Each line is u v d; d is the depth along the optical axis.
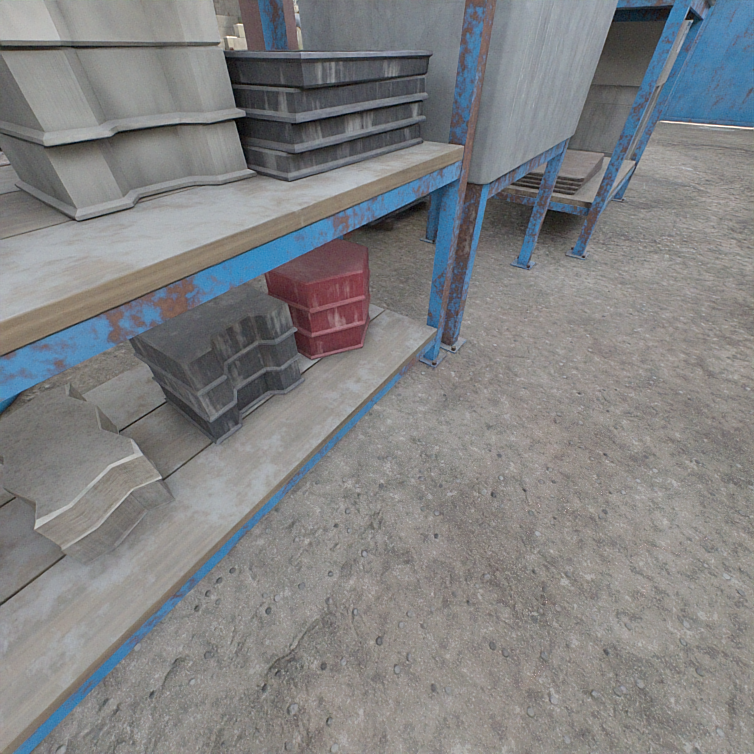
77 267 0.277
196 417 0.632
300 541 0.629
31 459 0.466
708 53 3.630
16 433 0.497
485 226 1.729
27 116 0.305
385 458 0.756
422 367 0.970
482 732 0.454
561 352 1.017
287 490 0.621
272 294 0.751
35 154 0.335
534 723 0.460
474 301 1.221
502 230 1.691
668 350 1.023
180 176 0.428
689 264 1.425
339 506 0.677
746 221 1.774
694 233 1.661
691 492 0.697
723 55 3.583
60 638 0.429
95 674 0.426
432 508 0.674
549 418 0.836
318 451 0.650
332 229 0.437
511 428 0.815
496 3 0.549
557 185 1.457
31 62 0.282
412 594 0.568
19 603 0.456
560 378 0.937
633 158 1.877
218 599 0.563
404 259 1.462
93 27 0.314
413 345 0.848
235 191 0.422
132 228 0.337
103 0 0.312
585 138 2.035
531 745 0.445
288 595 0.567
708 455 0.760
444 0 0.584
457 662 0.505
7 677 0.402
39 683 0.398
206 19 0.361
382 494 0.695
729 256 1.479
